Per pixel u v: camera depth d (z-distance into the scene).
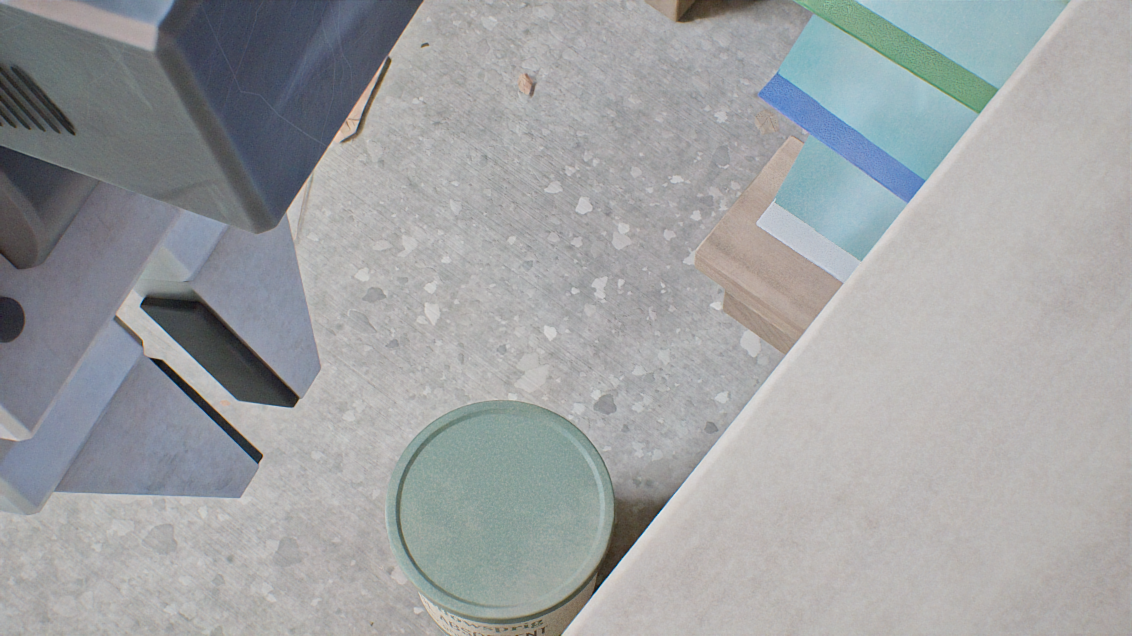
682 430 1.408
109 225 0.369
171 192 0.266
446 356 1.425
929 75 1.127
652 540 0.550
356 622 1.372
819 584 0.546
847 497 0.553
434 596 1.266
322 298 1.439
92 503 1.398
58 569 1.385
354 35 0.266
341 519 1.392
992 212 0.576
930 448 0.557
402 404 1.416
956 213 0.576
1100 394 0.561
